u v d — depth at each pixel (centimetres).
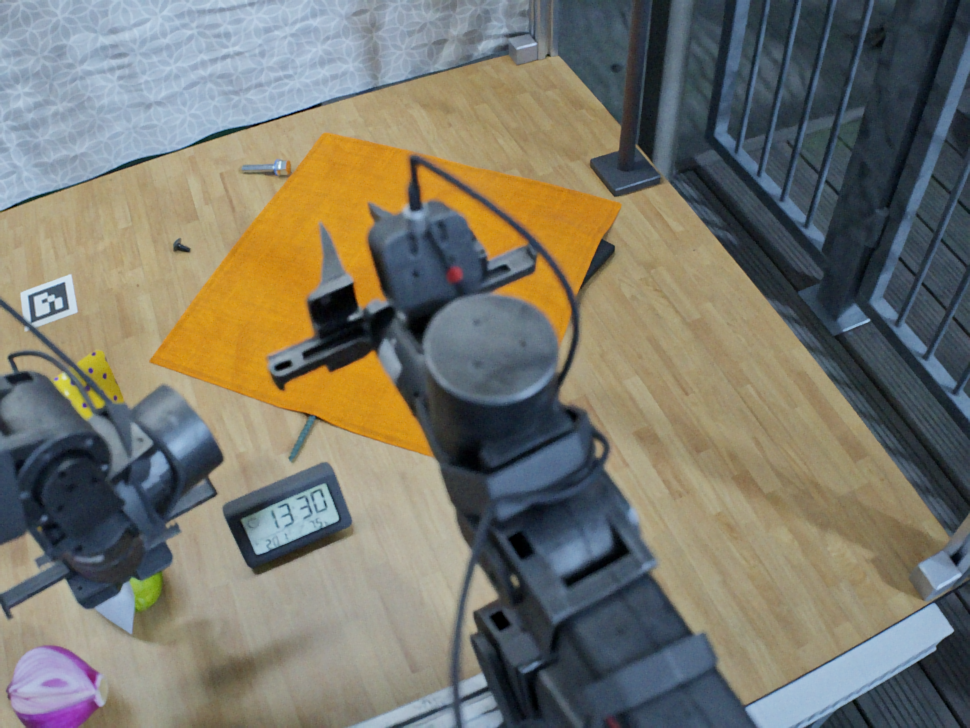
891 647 70.9
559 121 112.1
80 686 65.2
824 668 70.2
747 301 93.7
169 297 95.5
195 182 106.8
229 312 93.8
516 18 118.2
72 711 63.5
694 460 82.3
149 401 54.3
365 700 69.4
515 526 44.1
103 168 108.3
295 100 113.5
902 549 76.1
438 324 43.6
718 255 97.7
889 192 171.7
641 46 91.3
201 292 95.7
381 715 65.7
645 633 41.5
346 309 53.3
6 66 92.8
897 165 166.1
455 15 113.9
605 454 45.2
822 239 202.9
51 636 72.2
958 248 215.2
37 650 65.5
